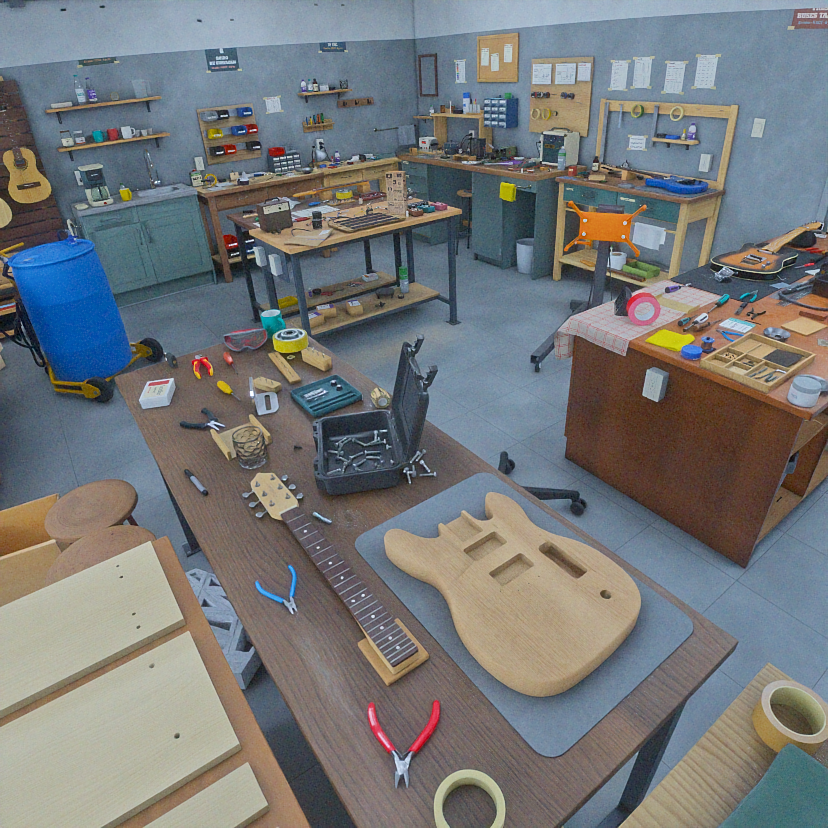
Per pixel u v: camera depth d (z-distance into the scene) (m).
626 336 2.217
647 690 0.901
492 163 5.018
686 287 2.638
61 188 4.645
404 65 5.995
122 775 0.806
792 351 2.024
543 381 3.459
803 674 1.755
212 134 5.154
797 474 2.247
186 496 1.386
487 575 1.068
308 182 5.423
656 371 2.139
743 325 2.245
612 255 4.521
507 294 4.722
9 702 0.909
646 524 2.383
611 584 1.032
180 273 5.111
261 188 5.180
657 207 3.899
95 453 3.050
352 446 1.525
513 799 0.775
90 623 1.047
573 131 4.736
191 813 0.760
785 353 2.013
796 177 3.490
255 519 1.303
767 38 3.319
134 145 4.837
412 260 4.454
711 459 2.102
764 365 1.957
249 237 5.624
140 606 1.079
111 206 4.512
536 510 1.277
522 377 3.514
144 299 5.077
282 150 5.514
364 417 1.545
